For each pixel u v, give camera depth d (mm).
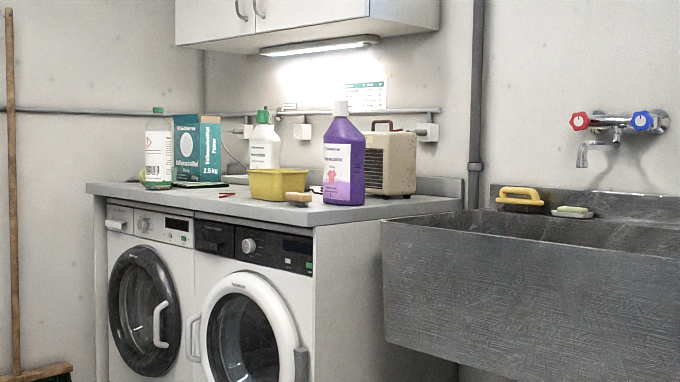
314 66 2547
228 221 1993
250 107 2836
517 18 1936
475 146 2006
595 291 1270
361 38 2234
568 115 1839
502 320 1420
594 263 1266
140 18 2837
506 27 1962
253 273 1935
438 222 1824
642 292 1207
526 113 1929
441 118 2141
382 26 2069
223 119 2977
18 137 2524
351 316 1769
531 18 1905
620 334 1242
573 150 1834
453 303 1507
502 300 1416
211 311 2007
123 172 2827
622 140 1738
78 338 2737
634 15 1704
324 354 1708
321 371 1705
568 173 1847
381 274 1842
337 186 1795
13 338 2503
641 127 1601
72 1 2633
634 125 1613
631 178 1726
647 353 1210
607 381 1268
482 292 1450
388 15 1961
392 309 1639
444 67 2124
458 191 2082
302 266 1764
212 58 3016
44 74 2576
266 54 2615
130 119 2834
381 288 1846
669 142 1657
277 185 1863
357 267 1773
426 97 2179
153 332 2161
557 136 1865
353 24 2040
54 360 2673
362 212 1773
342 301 1742
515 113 1954
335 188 1802
